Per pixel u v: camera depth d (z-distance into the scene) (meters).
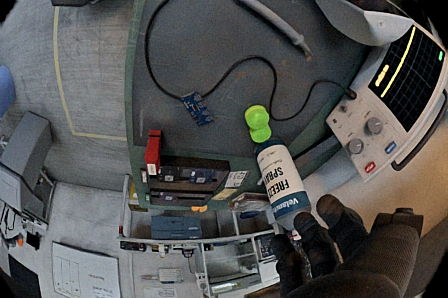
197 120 0.231
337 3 0.068
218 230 2.158
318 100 0.231
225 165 0.327
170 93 0.191
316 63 0.174
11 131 0.655
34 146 0.653
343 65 0.172
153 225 1.441
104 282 1.128
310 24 0.127
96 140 1.179
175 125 0.239
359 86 0.178
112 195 1.932
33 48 0.331
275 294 0.365
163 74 0.170
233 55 0.164
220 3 0.111
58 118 0.870
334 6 0.077
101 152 1.314
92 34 0.525
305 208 0.203
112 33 0.573
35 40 0.299
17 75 0.359
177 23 0.124
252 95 0.214
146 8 0.102
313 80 0.198
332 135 0.308
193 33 0.136
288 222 0.210
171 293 1.398
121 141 1.254
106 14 0.466
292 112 0.249
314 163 0.430
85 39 0.528
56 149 1.125
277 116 0.253
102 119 1.025
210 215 2.336
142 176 0.300
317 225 0.073
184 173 0.352
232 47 0.155
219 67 0.175
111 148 1.299
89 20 0.447
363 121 0.179
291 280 0.058
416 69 0.055
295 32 0.129
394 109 0.117
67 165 1.365
